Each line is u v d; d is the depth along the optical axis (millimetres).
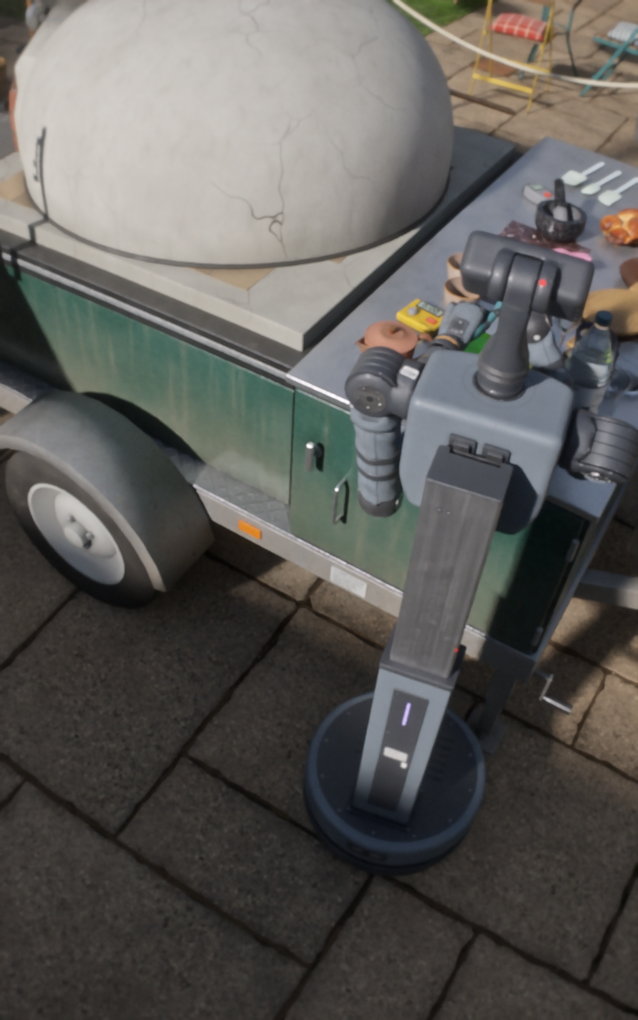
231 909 2076
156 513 2235
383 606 2204
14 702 2420
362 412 1404
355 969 1992
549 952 2031
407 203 2222
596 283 2189
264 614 2677
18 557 2765
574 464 1315
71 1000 1894
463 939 2051
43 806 2220
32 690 2451
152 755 2344
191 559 2350
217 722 2425
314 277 2124
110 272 2187
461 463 1264
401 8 6694
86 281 2163
